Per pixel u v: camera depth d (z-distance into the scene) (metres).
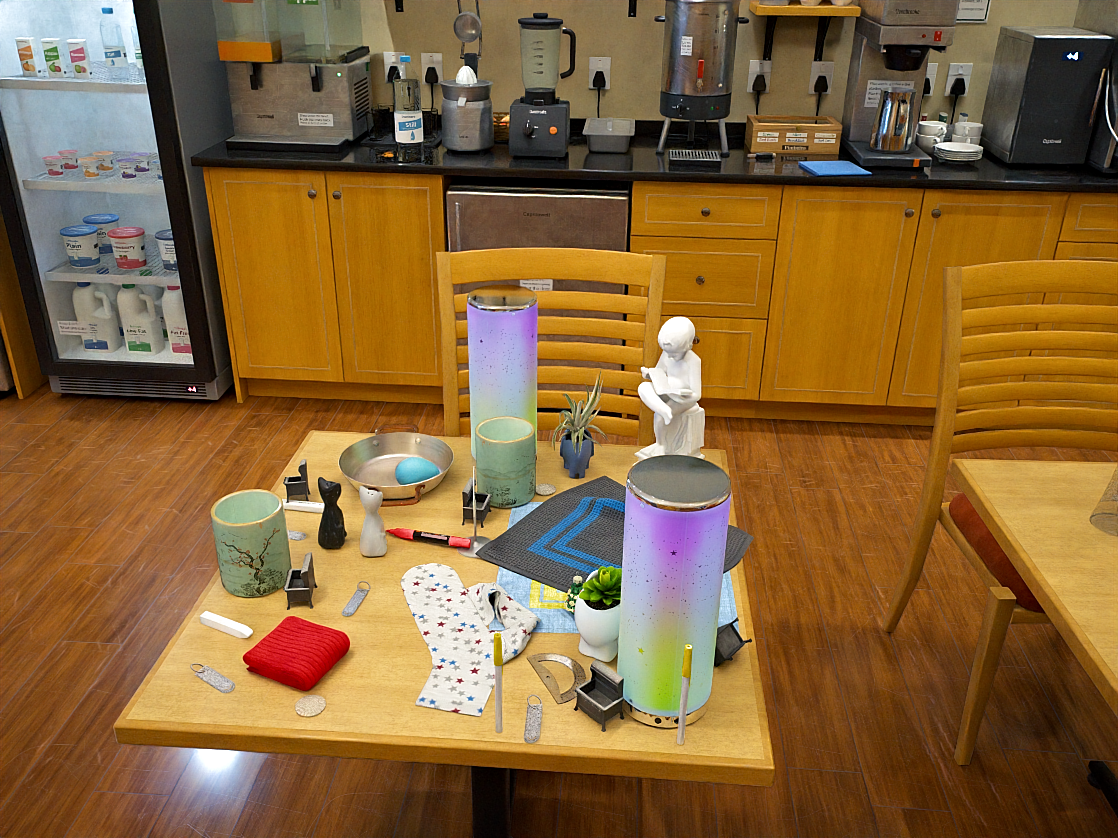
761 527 2.982
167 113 3.168
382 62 3.722
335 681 1.297
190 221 3.359
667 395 1.729
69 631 2.511
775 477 3.254
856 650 2.482
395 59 3.698
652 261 2.190
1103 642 1.390
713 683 1.302
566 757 1.192
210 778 2.088
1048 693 2.355
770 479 3.242
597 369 2.275
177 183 3.266
